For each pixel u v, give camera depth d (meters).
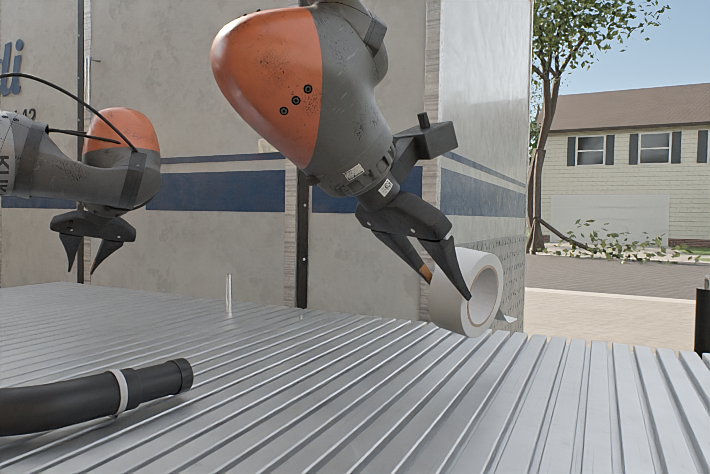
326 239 1.397
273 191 1.465
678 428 0.542
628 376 0.720
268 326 1.000
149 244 1.696
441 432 0.521
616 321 5.472
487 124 1.761
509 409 0.587
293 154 0.515
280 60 0.452
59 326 0.967
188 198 1.612
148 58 1.680
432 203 1.251
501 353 0.831
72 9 1.854
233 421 0.539
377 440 0.499
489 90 1.773
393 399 0.622
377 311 1.333
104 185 0.863
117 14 1.742
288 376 0.692
